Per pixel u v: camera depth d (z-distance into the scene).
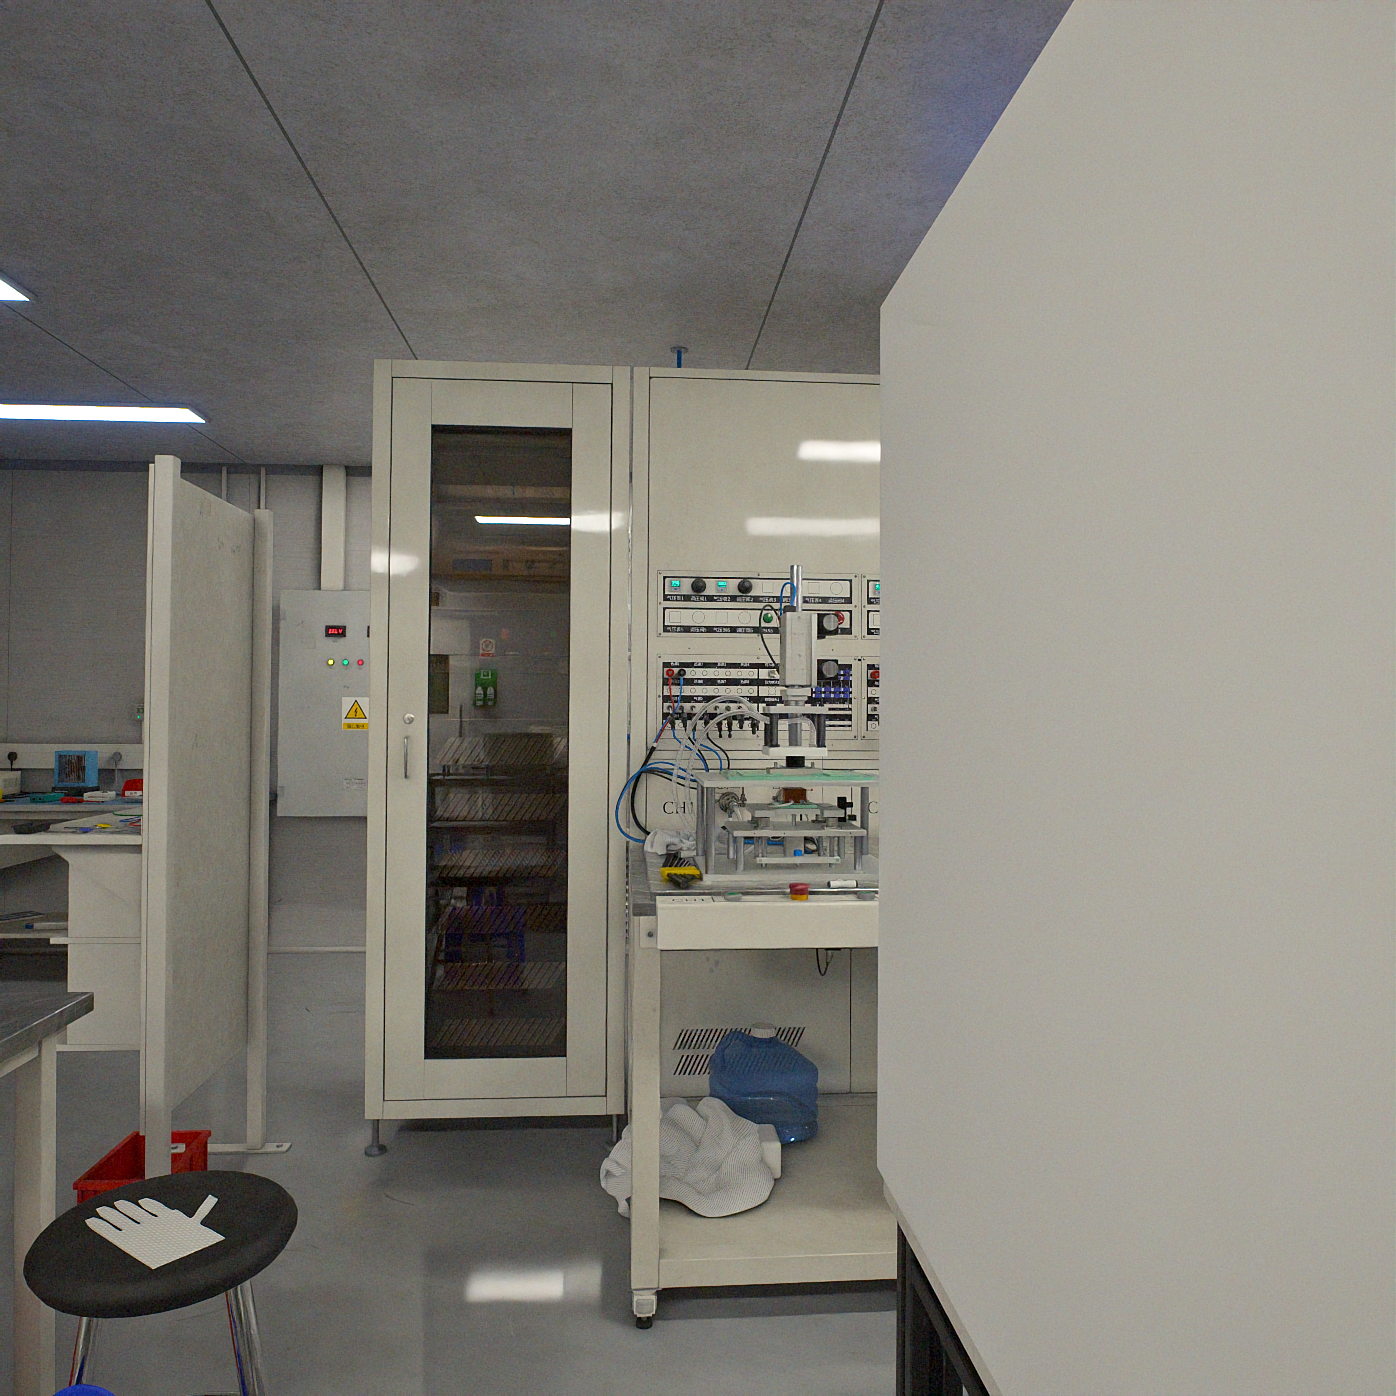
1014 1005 0.589
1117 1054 0.464
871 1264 2.037
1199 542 0.401
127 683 5.063
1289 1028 0.343
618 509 2.864
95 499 5.066
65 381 3.800
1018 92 0.591
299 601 4.921
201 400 4.037
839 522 2.912
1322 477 0.330
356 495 5.167
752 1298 2.117
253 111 2.067
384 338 3.353
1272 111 0.355
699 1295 2.126
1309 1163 0.332
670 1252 2.035
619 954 2.842
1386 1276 0.297
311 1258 2.254
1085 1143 0.496
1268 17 0.357
